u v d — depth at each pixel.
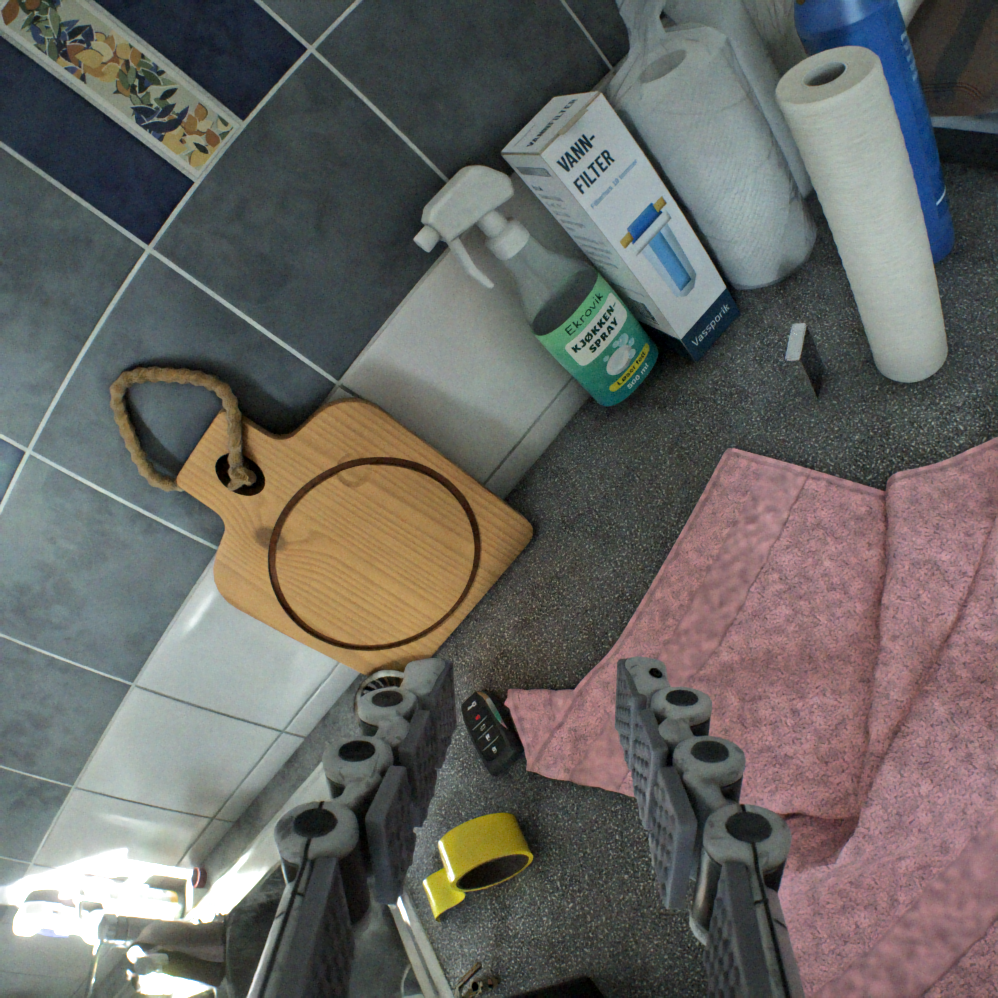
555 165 0.397
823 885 0.270
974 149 0.396
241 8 0.327
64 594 0.475
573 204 0.431
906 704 0.285
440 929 0.443
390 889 0.096
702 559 0.452
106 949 0.746
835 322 0.462
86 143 0.327
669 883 0.092
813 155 0.272
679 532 0.483
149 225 0.377
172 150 0.357
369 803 0.102
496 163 0.471
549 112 0.418
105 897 0.646
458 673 0.577
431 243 0.436
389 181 0.442
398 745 0.119
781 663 0.367
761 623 0.394
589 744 0.424
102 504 0.458
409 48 0.392
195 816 0.684
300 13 0.346
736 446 0.481
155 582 0.515
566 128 0.379
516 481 0.652
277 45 0.352
